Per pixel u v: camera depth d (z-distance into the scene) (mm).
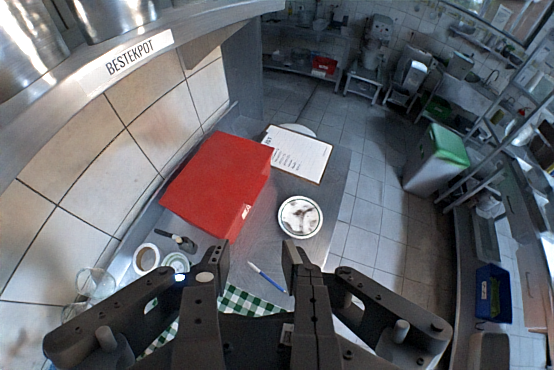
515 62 1215
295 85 2776
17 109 58
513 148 861
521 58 1213
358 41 2398
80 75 85
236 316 55
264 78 2893
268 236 547
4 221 140
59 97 77
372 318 60
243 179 495
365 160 1934
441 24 1606
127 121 369
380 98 2752
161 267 73
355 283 73
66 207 266
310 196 627
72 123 238
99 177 337
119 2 111
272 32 2234
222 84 684
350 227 1509
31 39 73
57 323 237
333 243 1432
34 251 197
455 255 1334
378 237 1459
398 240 1441
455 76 1659
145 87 379
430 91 2442
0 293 124
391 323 52
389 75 2521
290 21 2303
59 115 81
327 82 2906
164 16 181
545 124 707
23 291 168
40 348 181
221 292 90
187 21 153
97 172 329
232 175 501
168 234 515
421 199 1680
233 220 432
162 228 540
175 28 145
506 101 1720
